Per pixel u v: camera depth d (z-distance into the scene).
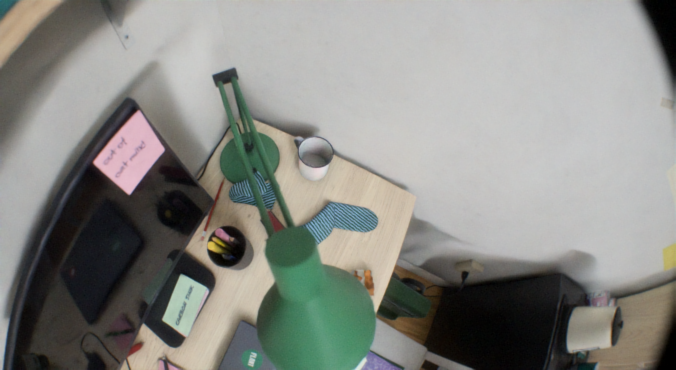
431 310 1.146
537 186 0.330
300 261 0.169
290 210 0.576
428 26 0.250
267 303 0.233
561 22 0.103
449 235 0.709
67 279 0.183
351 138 0.577
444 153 0.444
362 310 0.225
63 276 0.176
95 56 0.217
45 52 0.139
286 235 0.193
